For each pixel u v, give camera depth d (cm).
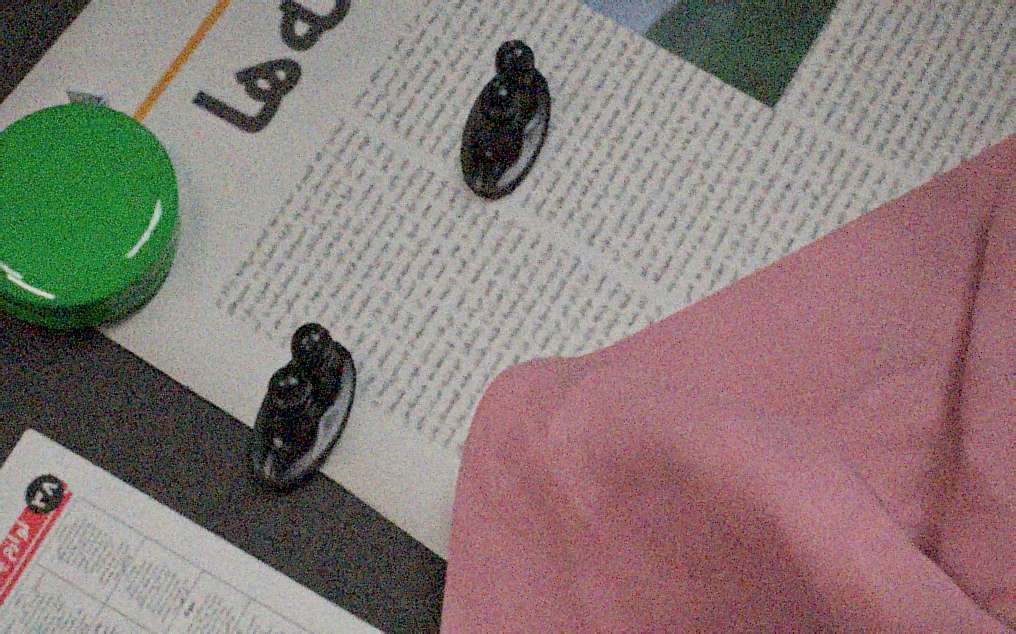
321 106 61.7
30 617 49.8
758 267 59.7
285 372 55.4
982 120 61.9
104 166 59.1
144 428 57.4
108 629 49.7
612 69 62.5
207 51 62.5
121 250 58.0
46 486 51.3
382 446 57.1
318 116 61.6
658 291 59.3
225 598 50.1
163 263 58.6
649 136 61.5
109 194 58.7
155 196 58.7
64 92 61.8
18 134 59.5
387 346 58.4
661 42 62.9
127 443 57.2
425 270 59.5
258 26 62.9
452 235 60.0
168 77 62.1
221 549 50.6
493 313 58.9
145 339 58.4
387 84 62.1
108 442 57.2
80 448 57.1
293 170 60.8
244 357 58.2
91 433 57.3
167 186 59.0
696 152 61.3
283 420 56.3
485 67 62.4
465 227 60.1
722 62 62.6
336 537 56.1
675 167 61.1
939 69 62.6
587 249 59.8
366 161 61.0
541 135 61.1
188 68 62.2
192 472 56.8
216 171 60.7
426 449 57.1
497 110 59.4
